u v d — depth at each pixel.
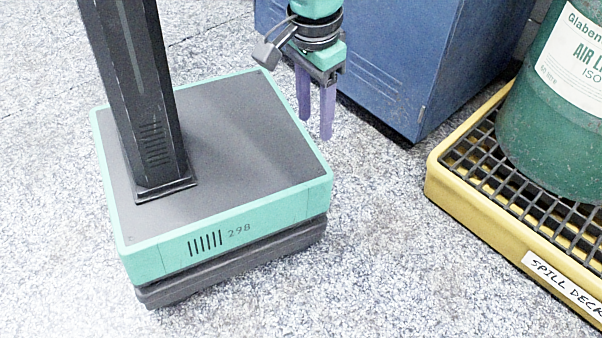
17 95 1.346
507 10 1.175
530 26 1.400
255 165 0.878
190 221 0.780
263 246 0.919
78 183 1.136
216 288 0.967
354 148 1.280
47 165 1.170
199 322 0.915
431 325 0.940
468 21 1.013
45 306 0.918
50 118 1.288
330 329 0.921
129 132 0.705
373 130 1.336
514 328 0.947
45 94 1.356
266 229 0.876
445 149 1.114
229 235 0.831
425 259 1.047
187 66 1.493
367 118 1.371
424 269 1.029
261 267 1.008
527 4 1.277
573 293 0.934
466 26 1.021
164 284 0.849
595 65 0.843
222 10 1.750
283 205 0.850
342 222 1.104
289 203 0.855
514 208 1.151
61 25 1.612
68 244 1.017
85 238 1.030
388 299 0.974
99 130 0.917
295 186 0.849
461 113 1.415
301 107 0.635
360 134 1.321
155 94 0.676
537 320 0.962
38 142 1.222
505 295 0.997
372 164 1.242
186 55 1.535
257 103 1.003
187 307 0.935
